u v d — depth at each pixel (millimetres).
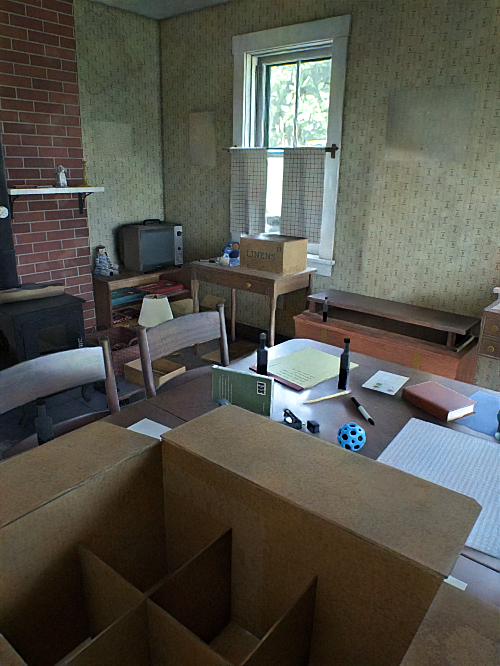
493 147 2538
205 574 590
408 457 1083
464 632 389
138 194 4111
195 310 3580
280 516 559
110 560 640
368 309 2827
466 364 2634
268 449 647
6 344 2496
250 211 3577
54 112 3049
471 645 377
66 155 3181
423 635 387
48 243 3229
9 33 2728
